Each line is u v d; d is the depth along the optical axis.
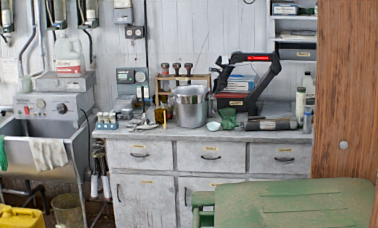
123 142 2.740
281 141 2.559
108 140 2.751
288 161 2.625
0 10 3.130
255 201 1.619
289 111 2.898
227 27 3.048
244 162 2.667
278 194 1.650
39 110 3.052
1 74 3.413
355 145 1.854
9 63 3.367
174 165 2.762
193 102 2.657
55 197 3.382
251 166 2.669
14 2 3.204
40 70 3.350
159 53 3.177
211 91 2.995
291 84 3.109
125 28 3.105
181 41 3.125
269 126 2.622
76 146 3.004
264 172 2.669
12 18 3.178
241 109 2.951
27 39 3.285
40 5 3.184
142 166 2.773
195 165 2.719
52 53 3.291
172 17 3.080
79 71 3.060
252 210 1.562
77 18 3.051
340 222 1.441
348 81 1.777
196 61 3.157
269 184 1.742
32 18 3.163
